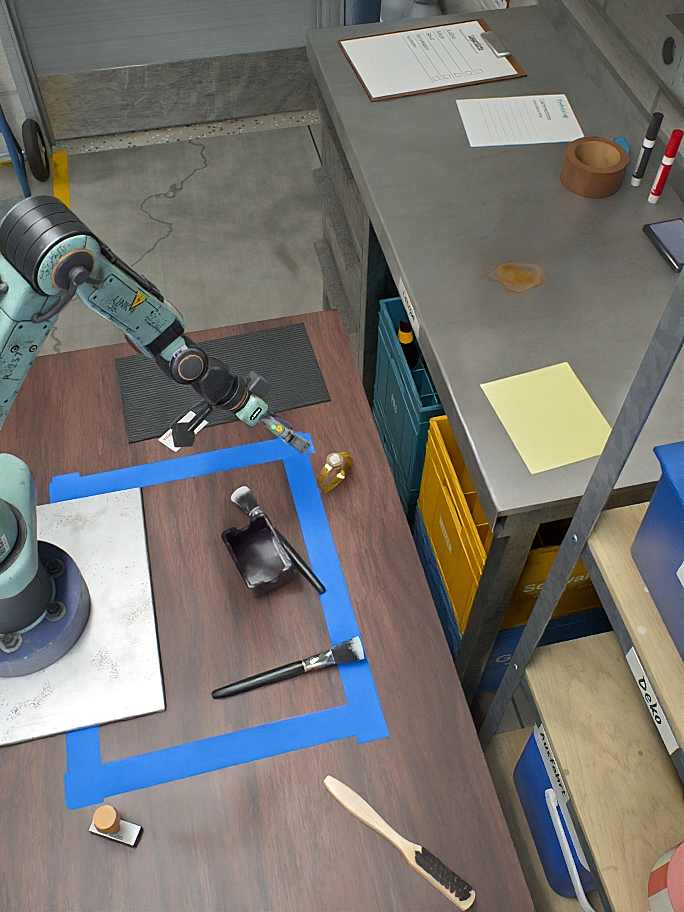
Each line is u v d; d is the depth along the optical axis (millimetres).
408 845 918
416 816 947
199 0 2748
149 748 990
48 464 1229
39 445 1250
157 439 1257
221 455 1240
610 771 1210
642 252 1343
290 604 1100
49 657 1023
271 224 2766
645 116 1487
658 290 1291
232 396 1000
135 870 913
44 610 1023
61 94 2892
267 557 1127
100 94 2922
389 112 1569
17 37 2654
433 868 894
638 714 1259
